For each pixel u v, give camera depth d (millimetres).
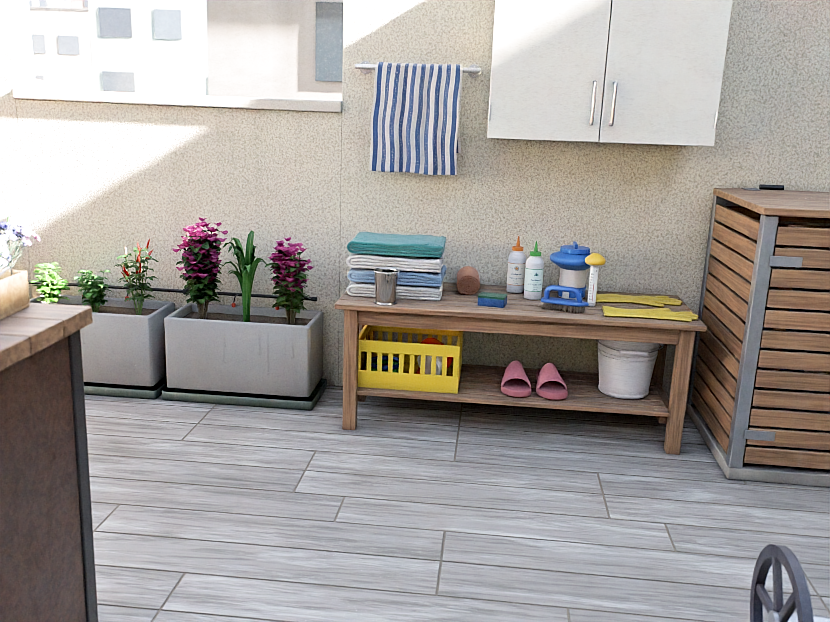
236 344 3004
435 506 2343
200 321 2998
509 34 2629
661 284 3065
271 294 3232
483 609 1874
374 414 3015
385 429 2880
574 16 2596
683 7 2558
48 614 1362
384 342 2828
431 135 2932
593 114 2620
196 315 3184
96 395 3104
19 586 1270
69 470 1398
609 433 2921
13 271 1367
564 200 3027
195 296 3066
